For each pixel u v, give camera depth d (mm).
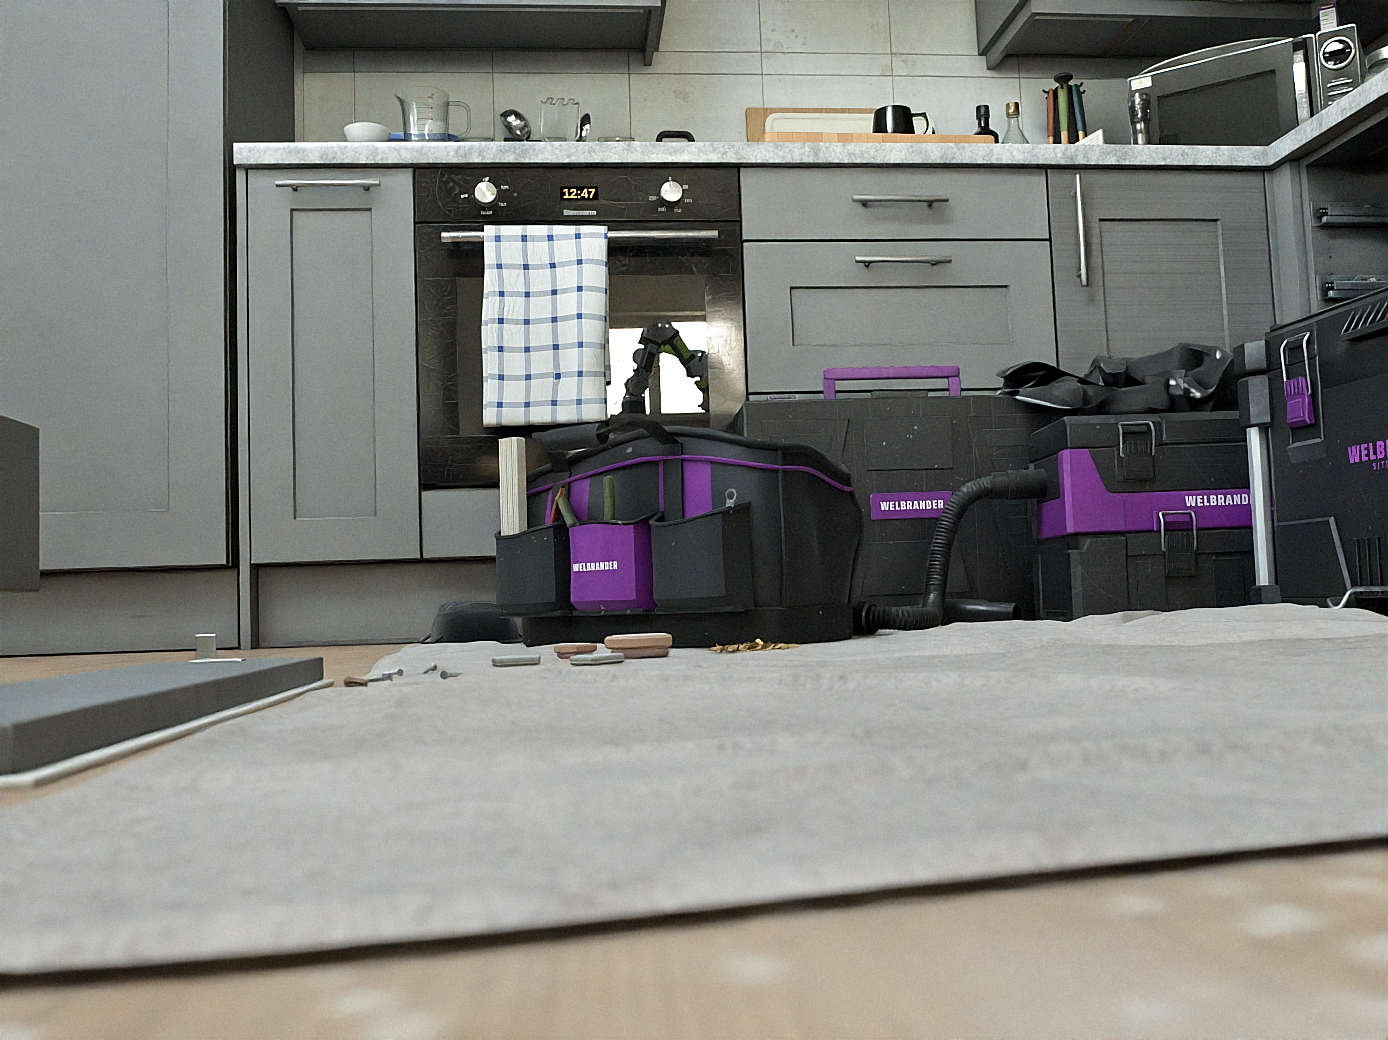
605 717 594
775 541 1482
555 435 1534
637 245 2273
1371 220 2318
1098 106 3008
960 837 264
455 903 226
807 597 1530
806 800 350
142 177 2199
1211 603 1810
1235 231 2393
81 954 208
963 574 2067
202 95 2213
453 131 2759
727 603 1452
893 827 297
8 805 415
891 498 2069
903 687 702
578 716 595
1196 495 1817
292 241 2216
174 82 2209
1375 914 223
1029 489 1937
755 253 2294
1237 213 2396
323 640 2220
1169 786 342
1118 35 2898
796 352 2289
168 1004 196
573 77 2882
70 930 216
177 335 2180
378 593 2235
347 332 2217
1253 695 593
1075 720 514
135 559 2147
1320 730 405
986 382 2322
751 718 589
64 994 203
